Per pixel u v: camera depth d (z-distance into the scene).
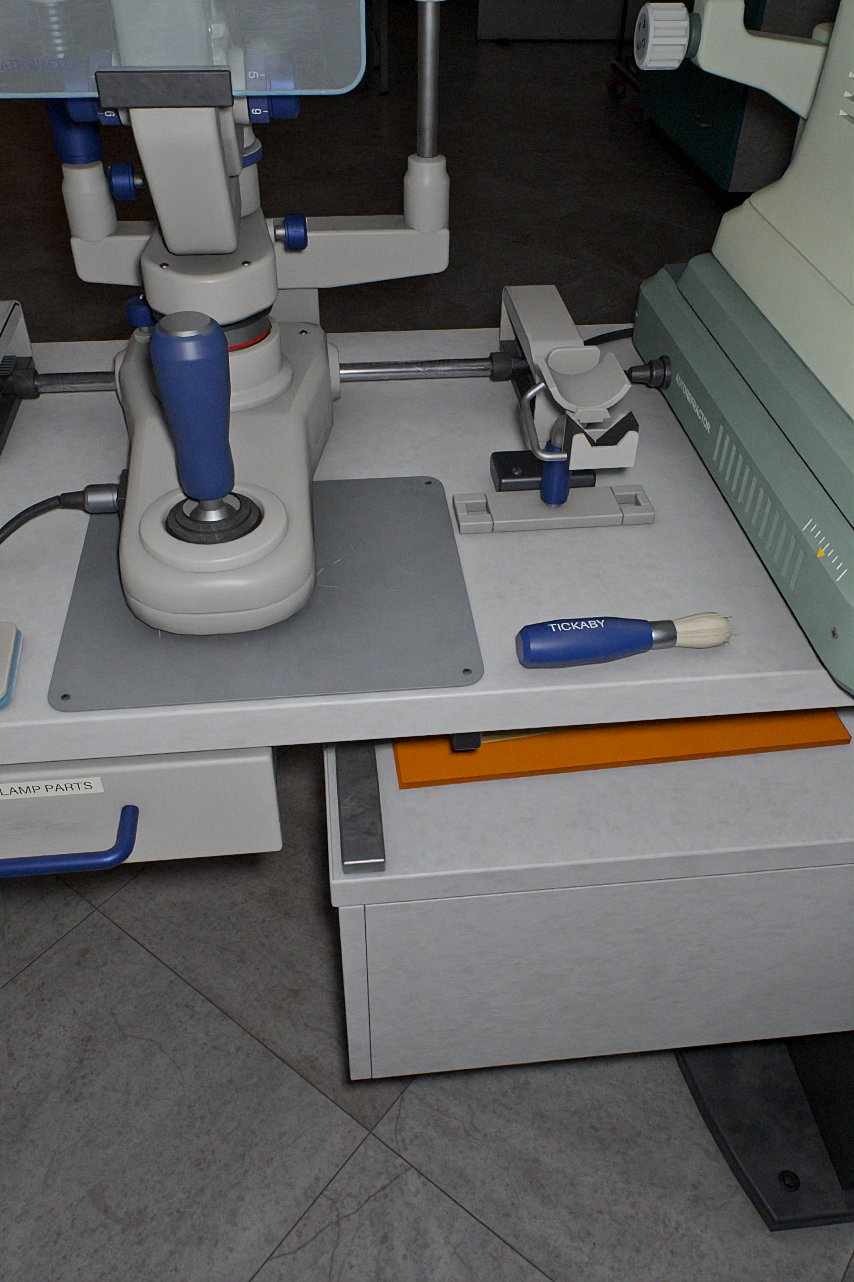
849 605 0.459
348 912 0.627
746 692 0.519
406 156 3.723
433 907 0.633
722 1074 1.134
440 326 2.642
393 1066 0.760
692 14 0.668
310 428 0.610
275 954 1.269
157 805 0.520
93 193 0.701
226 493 0.507
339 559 0.575
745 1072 1.136
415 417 0.701
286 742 0.506
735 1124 1.093
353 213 3.264
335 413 0.704
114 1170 1.075
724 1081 1.128
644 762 0.681
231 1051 1.175
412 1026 0.725
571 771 0.674
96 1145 1.094
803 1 2.847
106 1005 1.215
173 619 0.510
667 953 0.699
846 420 0.507
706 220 3.267
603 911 0.657
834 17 2.881
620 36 4.208
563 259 3.000
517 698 0.504
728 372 0.602
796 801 0.658
